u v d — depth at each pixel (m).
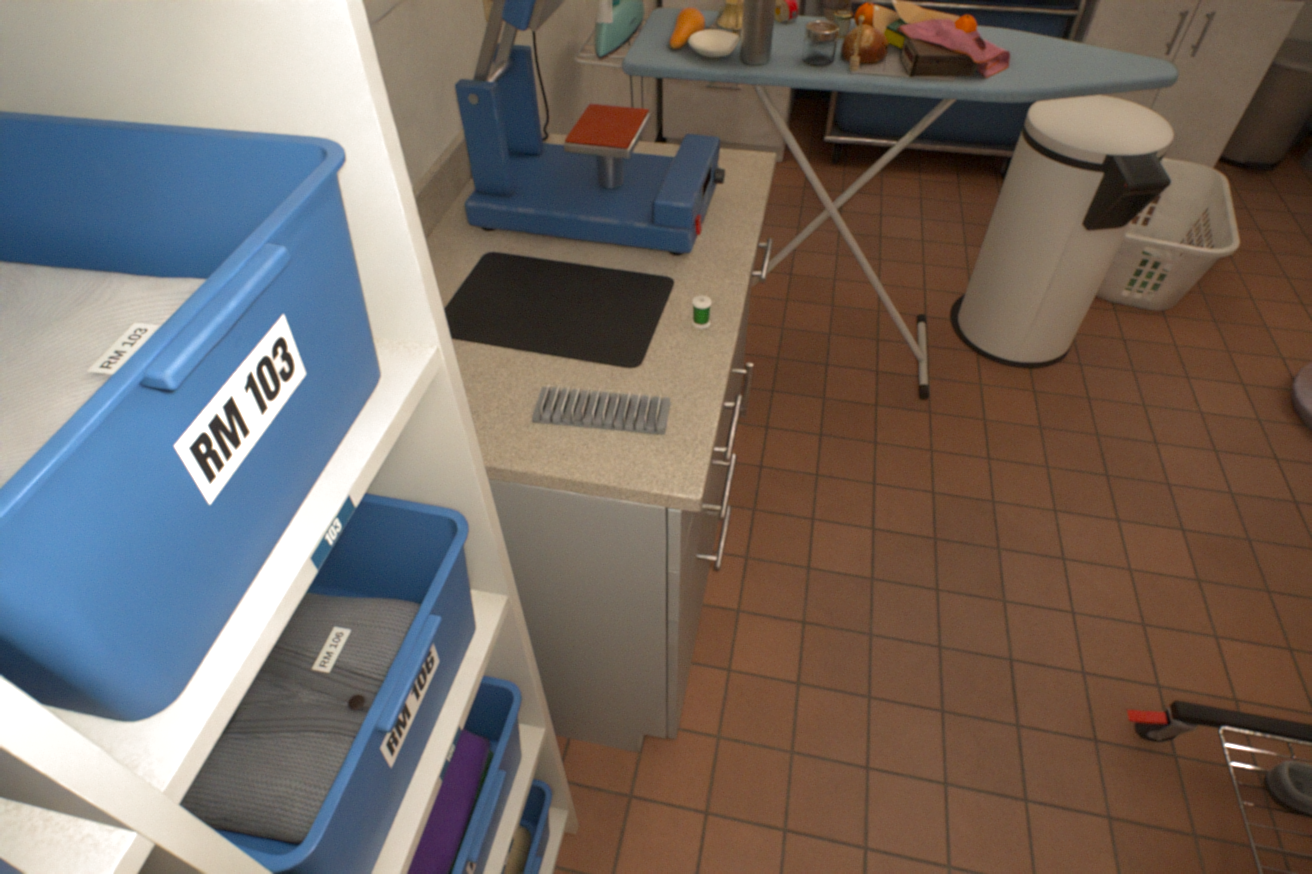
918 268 2.732
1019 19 2.705
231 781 0.676
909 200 3.045
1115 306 2.568
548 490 0.998
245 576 0.435
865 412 2.249
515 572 1.167
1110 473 2.077
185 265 0.539
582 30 2.077
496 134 1.244
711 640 1.759
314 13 0.425
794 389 2.319
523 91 1.340
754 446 2.164
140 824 0.356
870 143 3.102
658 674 1.312
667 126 3.187
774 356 2.423
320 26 0.429
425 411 0.654
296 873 0.563
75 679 0.343
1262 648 1.724
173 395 0.353
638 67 1.759
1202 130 2.774
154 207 0.510
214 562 0.405
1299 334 2.456
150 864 0.426
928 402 2.273
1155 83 1.673
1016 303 2.236
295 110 0.471
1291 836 1.462
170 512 0.365
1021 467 2.096
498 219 1.322
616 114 1.299
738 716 1.637
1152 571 1.866
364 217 0.519
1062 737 1.596
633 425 1.020
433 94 1.334
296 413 0.457
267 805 0.656
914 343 2.328
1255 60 2.588
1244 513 1.979
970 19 1.779
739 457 2.137
